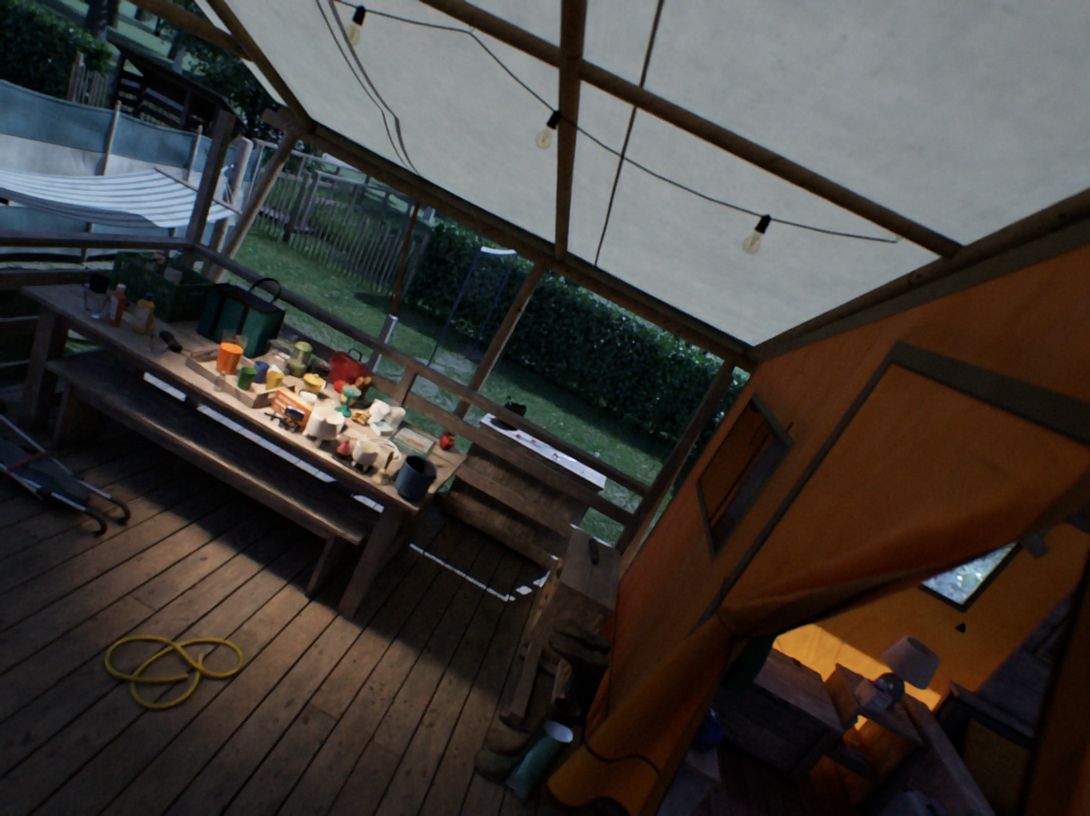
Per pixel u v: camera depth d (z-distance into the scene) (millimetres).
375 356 5203
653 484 3655
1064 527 3291
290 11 2820
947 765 3060
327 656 2692
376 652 2838
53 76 9103
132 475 3160
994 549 1117
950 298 1751
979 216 1841
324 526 2802
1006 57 1293
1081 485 1015
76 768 1885
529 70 2340
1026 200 1687
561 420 7298
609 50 1999
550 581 3903
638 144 2421
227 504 3280
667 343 8505
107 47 9256
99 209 3940
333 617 2909
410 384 3837
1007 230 1755
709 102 1975
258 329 3158
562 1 1770
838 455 1914
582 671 2704
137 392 3032
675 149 2315
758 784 3222
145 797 1900
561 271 4197
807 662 3793
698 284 3503
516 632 3428
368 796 2221
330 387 3368
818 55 1535
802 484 2044
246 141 5041
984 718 3387
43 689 2043
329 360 3930
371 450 2788
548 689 3139
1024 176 1597
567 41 1919
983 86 1385
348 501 3024
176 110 8383
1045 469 1103
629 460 7123
